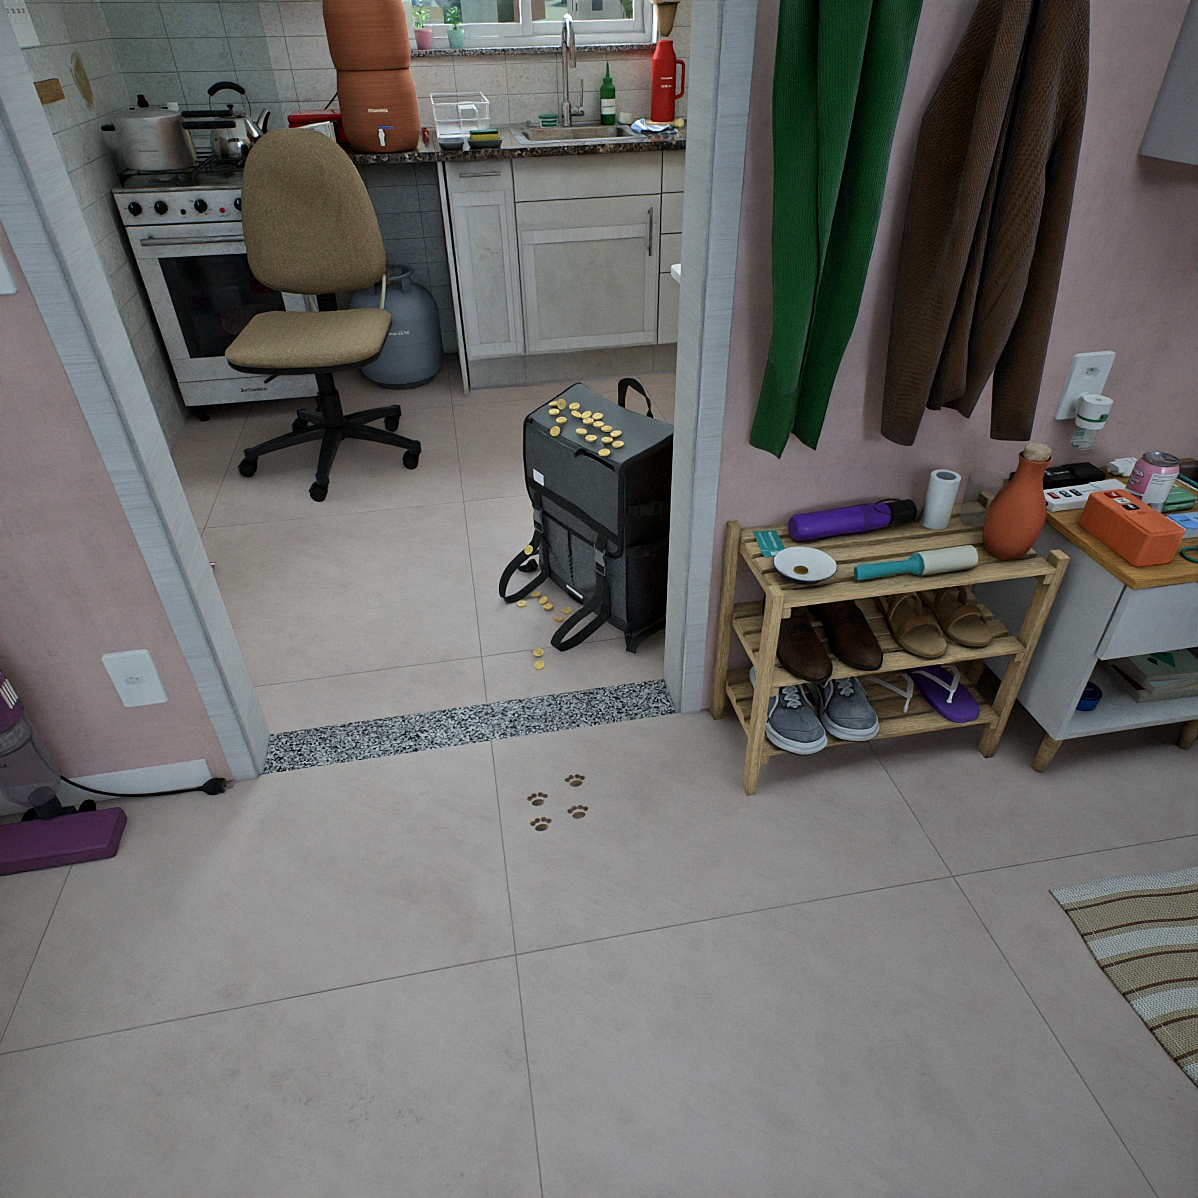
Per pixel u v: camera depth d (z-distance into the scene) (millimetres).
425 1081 1233
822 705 1656
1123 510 1401
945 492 1511
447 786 1692
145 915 1469
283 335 2573
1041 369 1290
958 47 1136
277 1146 1170
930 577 1430
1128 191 1344
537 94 3281
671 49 3144
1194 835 1566
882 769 1707
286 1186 1131
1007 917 1432
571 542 2087
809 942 1399
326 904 1477
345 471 2853
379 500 2681
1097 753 1734
